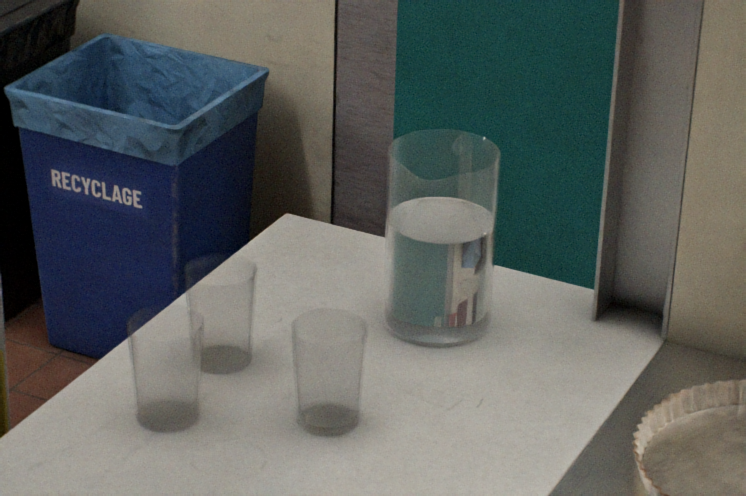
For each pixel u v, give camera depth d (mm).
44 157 3640
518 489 1819
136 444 1869
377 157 3795
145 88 3855
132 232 3624
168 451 1860
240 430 1896
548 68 3276
